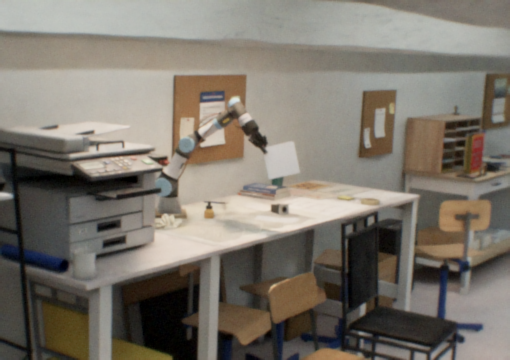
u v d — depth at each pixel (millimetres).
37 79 3598
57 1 2093
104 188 3298
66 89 3734
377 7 3384
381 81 6055
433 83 6756
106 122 3955
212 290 3526
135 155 3366
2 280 3598
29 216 3298
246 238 3737
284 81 5078
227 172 4753
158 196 4317
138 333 4247
